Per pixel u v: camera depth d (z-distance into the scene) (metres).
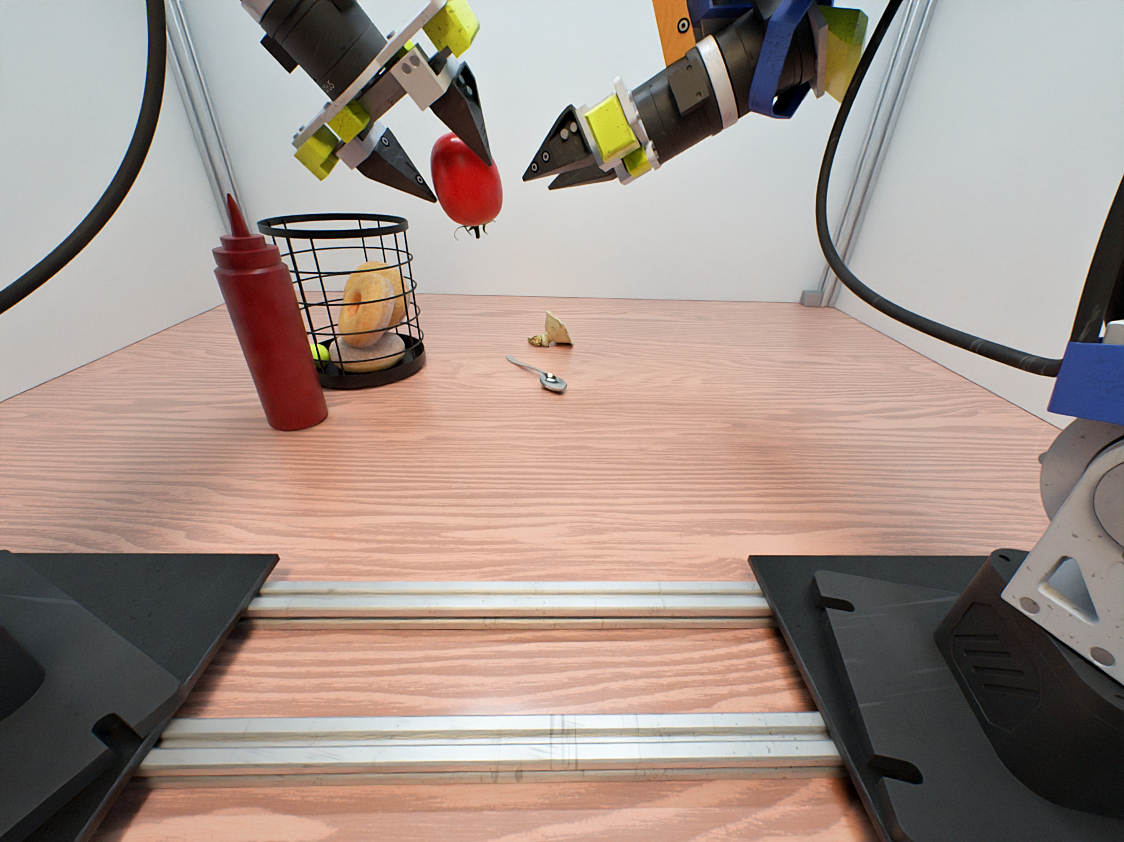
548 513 0.356
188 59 0.681
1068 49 0.497
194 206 0.733
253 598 0.256
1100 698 0.152
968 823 0.167
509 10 0.684
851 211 0.812
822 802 0.200
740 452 0.440
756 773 0.202
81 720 0.187
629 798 0.199
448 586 0.269
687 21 0.299
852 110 0.759
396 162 0.358
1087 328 0.145
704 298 0.917
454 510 0.356
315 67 0.282
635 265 0.880
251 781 0.194
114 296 0.602
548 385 0.551
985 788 0.176
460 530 0.337
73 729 0.184
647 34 0.702
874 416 0.512
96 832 0.184
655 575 0.306
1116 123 0.453
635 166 0.326
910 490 0.396
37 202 0.511
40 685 0.198
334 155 0.354
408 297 0.575
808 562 0.286
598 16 0.690
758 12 0.279
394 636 0.262
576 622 0.265
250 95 0.729
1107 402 0.144
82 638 0.218
